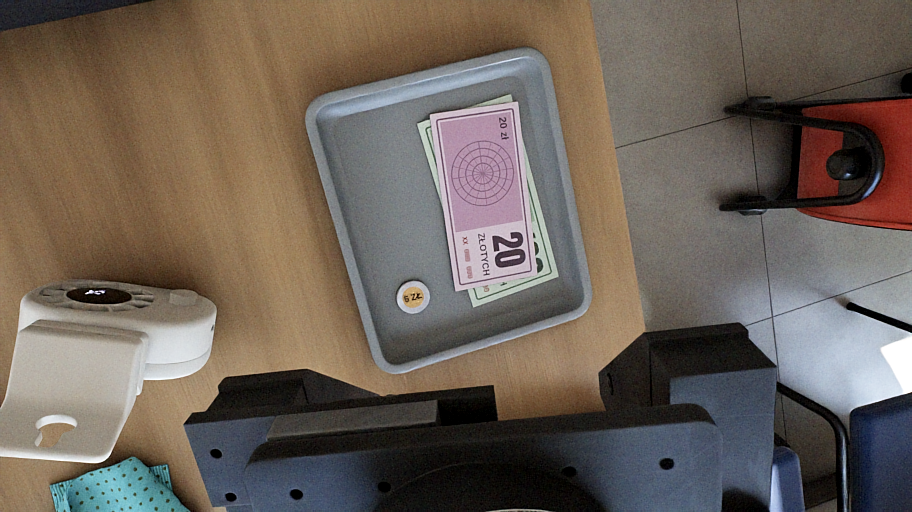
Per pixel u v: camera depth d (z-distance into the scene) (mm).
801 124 1155
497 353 419
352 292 390
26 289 350
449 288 399
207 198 361
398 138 373
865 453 1148
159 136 349
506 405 428
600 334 433
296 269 380
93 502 374
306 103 362
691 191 1487
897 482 1169
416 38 368
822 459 1739
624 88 1401
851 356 1689
